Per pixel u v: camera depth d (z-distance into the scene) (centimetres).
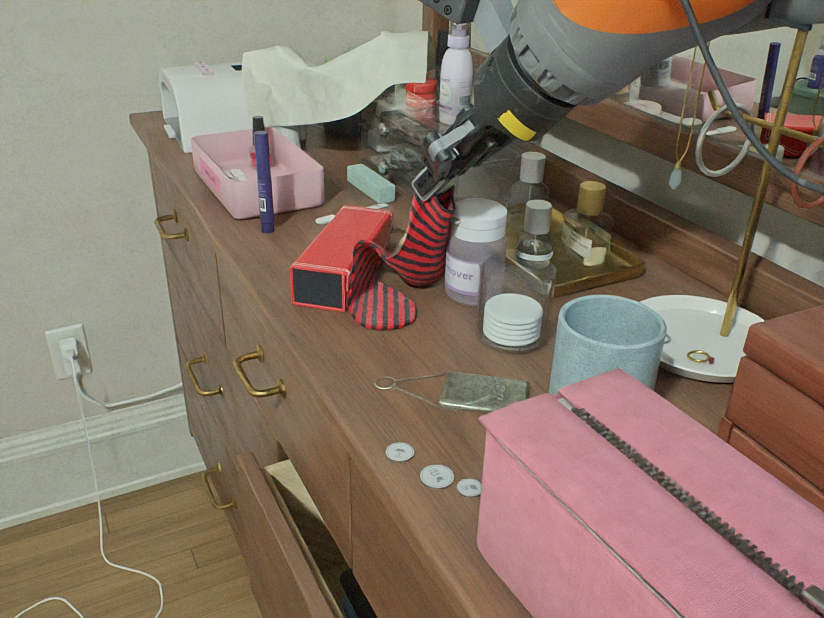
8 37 124.9
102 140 138.5
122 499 170.4
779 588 34.8
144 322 158.1
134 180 144.3
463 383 64.4
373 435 59.2
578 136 109.4
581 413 45.5
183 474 177.0
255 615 144.8
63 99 132.7
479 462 56.8
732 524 38.2
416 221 72.6
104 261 148.6
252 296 78.5
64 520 164.6
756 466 41.9
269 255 86.0
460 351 69.8
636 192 101.3
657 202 98.2
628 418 45.3
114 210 145.1
